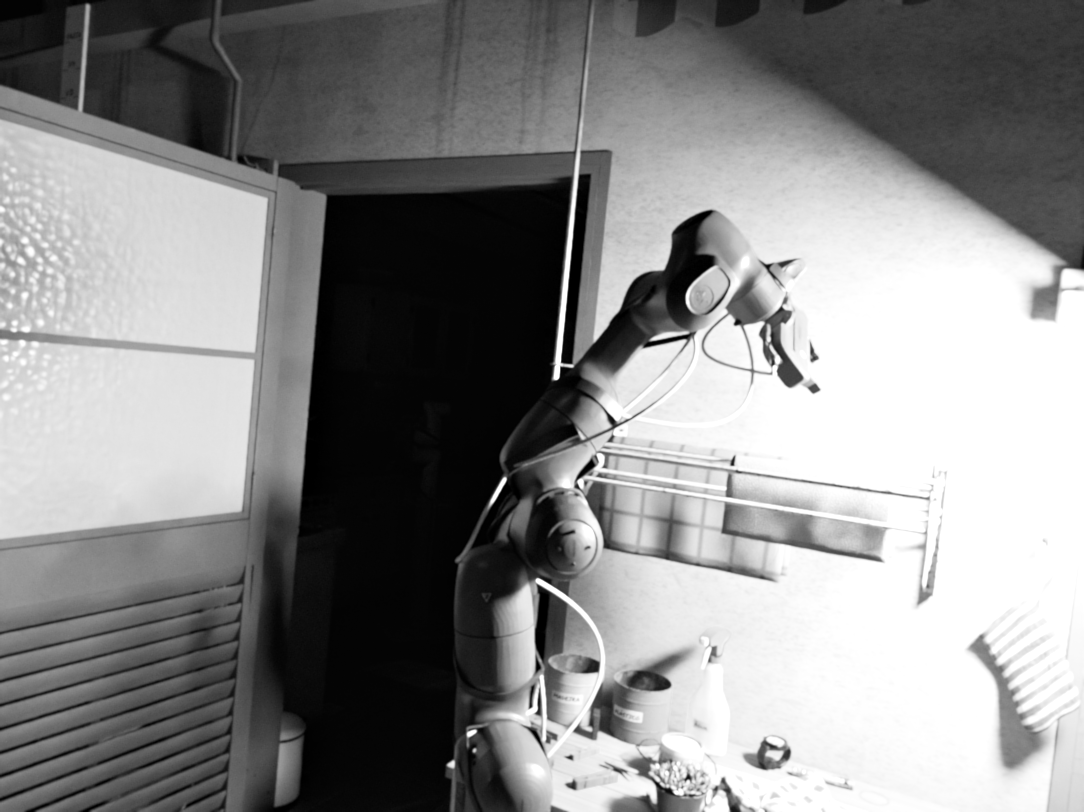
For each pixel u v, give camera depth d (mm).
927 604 1634
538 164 2049
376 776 3076
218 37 2424
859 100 1705
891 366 1671
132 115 2789
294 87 2443
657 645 1898
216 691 2363
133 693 2128
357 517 4791
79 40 2740
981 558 1591
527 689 1115
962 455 1607
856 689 1696
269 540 2513
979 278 1598
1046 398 1543
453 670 4225
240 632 2402
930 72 1642
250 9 2389
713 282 1144
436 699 3838
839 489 1371
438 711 3707
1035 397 1551
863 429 1694
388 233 5567
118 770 2130
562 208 4435
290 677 3054
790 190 1769
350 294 5094
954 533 1613
